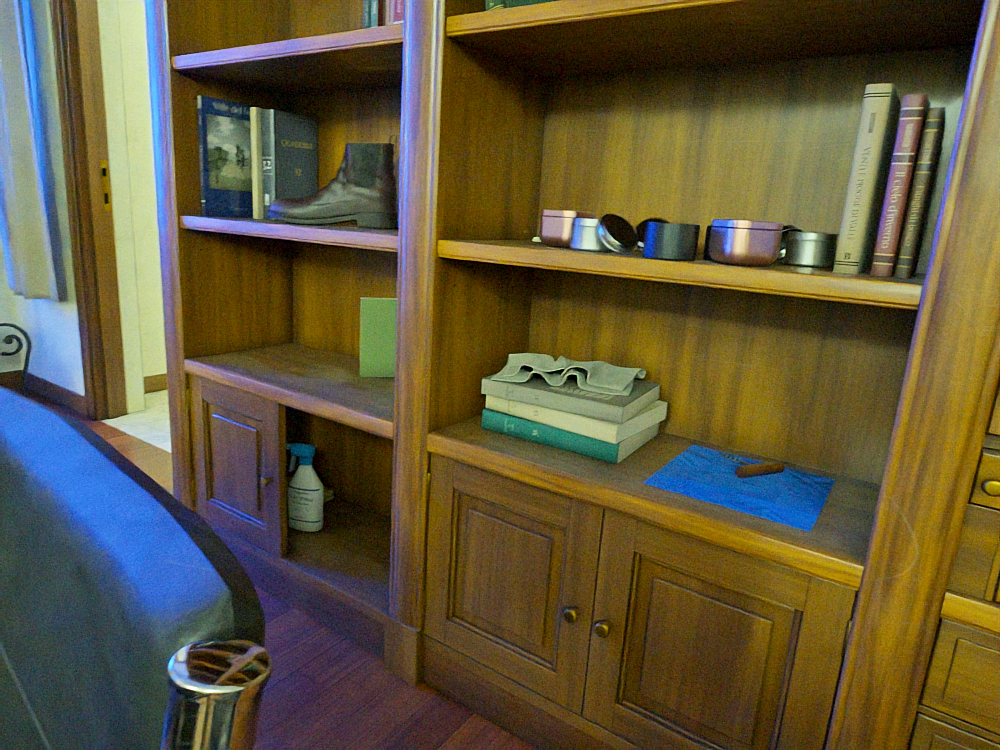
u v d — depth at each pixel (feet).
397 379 4.057
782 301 3.763
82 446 1.004
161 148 5.104
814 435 3.780
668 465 3.700
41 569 0.906
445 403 4.090
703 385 4.104
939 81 3.197
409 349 3.948
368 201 4.828
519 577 3.821
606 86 4.153
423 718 4.127
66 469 0.940
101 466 0.935
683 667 3.307
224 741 0.528
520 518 3.773
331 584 4.849
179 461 5.708
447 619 4.205
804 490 3.461
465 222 3.924
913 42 3.097
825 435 3.746
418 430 4.018
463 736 4.005
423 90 3.583
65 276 8.982
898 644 2.667
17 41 8.117
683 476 3.549
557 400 3.813
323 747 3.861
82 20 7.999
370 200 4.828
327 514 5.934
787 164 3.635
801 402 3.791
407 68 3.632
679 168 3.975
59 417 1.122
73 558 0.804
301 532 5.583
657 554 3.273
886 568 2.648
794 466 3.821
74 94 8.106
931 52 3.197
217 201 5.366
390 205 4.886
